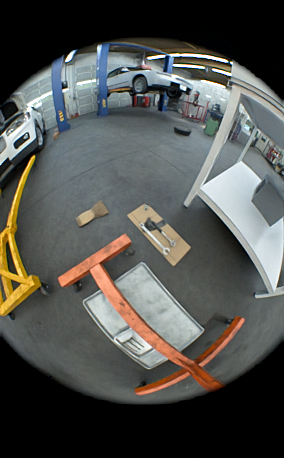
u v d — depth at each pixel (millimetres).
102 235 678
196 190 646
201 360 199
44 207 750
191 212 808
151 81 1329
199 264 622
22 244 560
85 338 345
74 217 725
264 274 368
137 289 537
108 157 1115
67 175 955
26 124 562
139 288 541
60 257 577
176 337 390
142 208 789
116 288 420
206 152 1435
